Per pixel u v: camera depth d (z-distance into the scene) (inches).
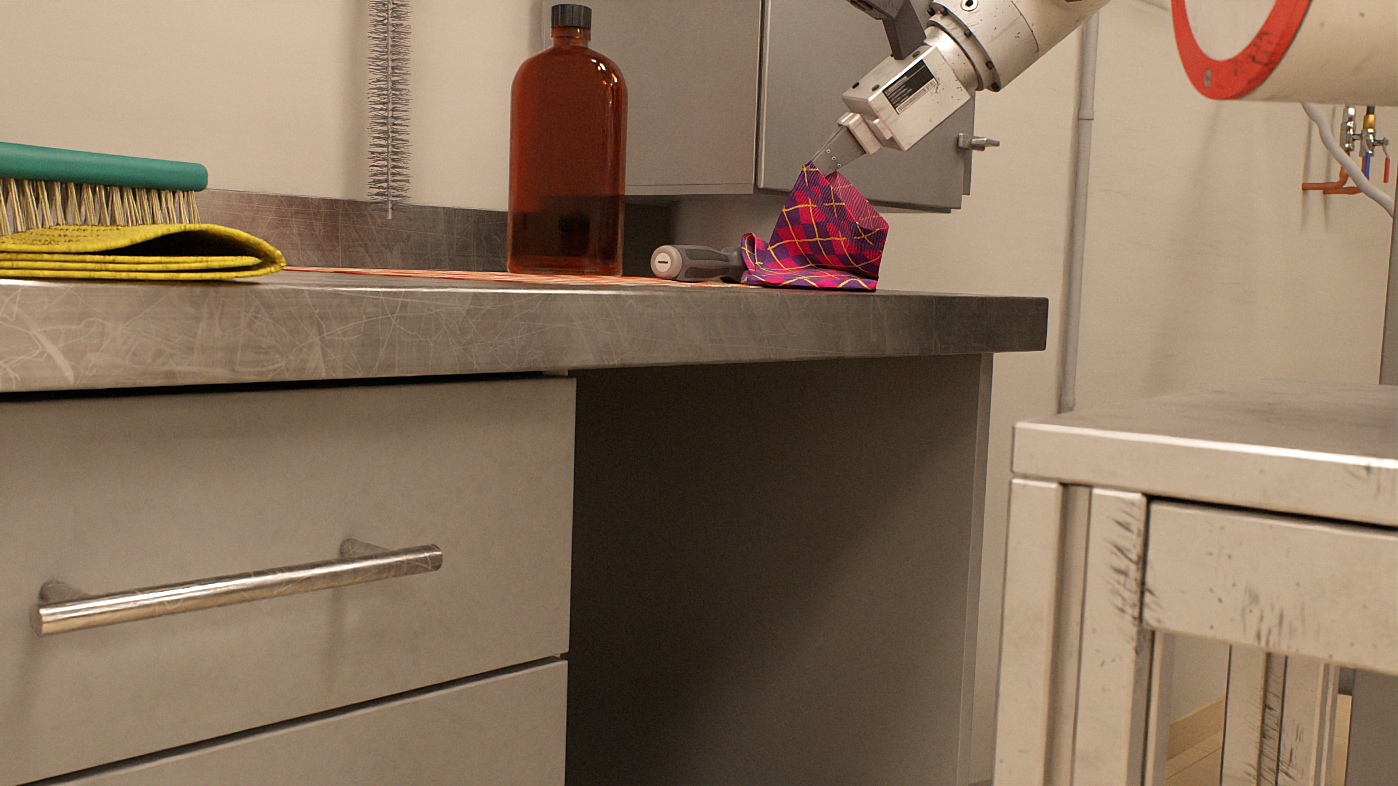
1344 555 13.36
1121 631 14.66
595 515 52.10
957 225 74.40
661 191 46.83
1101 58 84.65
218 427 21.73
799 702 45.49
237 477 22.05
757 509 46.39
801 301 30.80
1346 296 122.50
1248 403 18.80
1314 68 13.97
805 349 31.07
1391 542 13.10
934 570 41.54
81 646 20.44
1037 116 79.59
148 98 41.01
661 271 36.43
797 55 44.38
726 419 47.19
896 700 42.74
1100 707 14.85
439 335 23.54
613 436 51.20
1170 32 91.39
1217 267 100.78
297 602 23.08
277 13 43.83
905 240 70.90
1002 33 36.05
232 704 22.37
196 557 21.66
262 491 22.41
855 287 35.02
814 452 44.57
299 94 44.67
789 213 38.30
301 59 44.60
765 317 29.92
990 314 36.85
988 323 36.82
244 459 22.12
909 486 42.04
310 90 44.95
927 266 72.62
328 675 23.67
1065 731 15.39
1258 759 23.92
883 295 33.18
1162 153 92.21
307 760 23.52
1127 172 88.68
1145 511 14.51
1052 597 15.15
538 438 26.70
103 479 20.45
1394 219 36.64
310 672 23.40
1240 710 23.96
